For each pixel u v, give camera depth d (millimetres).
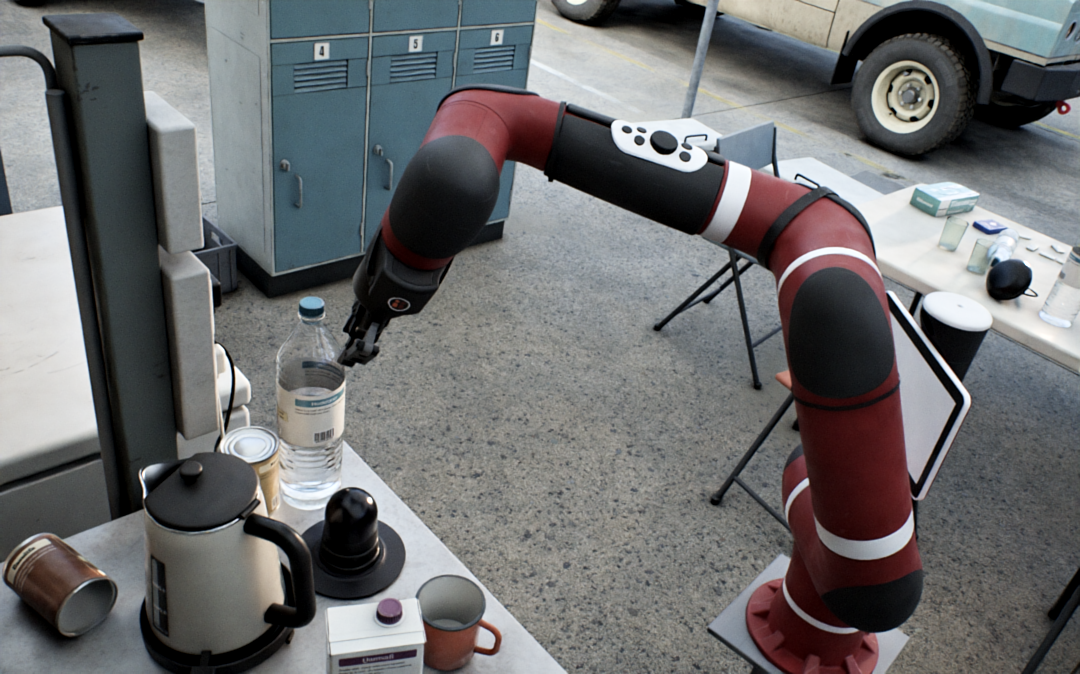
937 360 1096
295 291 3456
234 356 3054
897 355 1193
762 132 3348
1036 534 2880
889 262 2664
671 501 2759
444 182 846
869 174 5543
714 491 2828
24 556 1052
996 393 3576
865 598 1036
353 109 3190
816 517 1018
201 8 6456
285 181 3150
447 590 1120
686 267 4112
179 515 940
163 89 5024
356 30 3044
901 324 1190
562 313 3608
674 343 3539
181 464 1019
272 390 2931
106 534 1188
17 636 1044
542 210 4405
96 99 967
